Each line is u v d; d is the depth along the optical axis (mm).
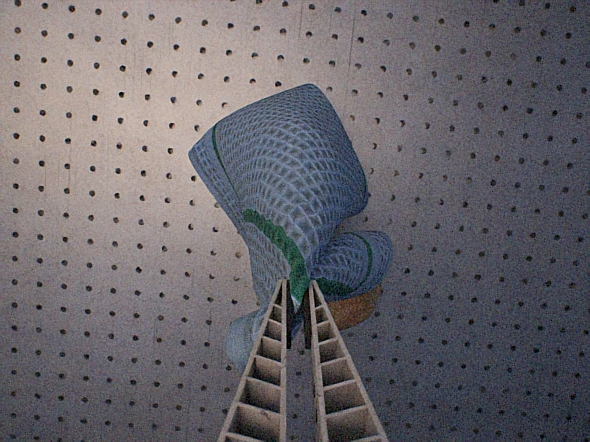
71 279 461
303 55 434
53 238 455
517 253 466
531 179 455
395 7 429
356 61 435
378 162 450
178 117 440
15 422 482
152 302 466
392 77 438
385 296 470
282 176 240
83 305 465
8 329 467
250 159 291
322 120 327
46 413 481
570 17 433
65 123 439
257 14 428
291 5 427
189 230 456
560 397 489
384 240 328
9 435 484
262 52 433
